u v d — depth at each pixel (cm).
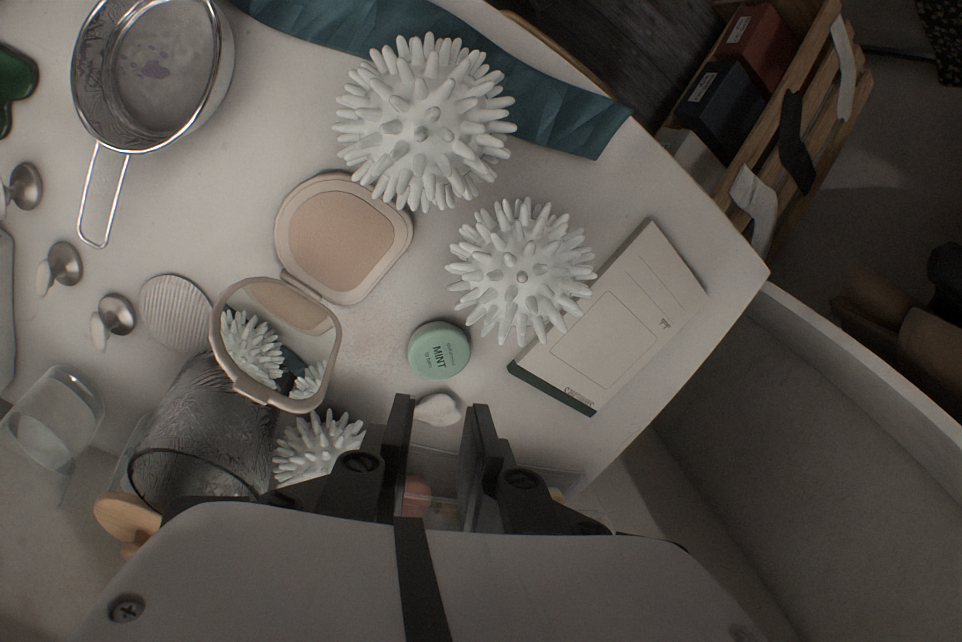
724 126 76.3
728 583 59.3
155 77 13.2
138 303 18.8
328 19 14.7
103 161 14.2
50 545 14.3
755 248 74.4
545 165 21.6
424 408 26.9
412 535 5.5
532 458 35.3
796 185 69.2
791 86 56.4
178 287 18.8
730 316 32.7
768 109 58.4
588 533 7.8
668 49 86.3
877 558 45.6
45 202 13.5
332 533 5.2
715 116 74.5
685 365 34.3
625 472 79.2
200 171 16.6
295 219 18.7
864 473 56.7
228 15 13.1
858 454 59.6
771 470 76.8
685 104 79.8
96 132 11.4
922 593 33.1
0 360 14.3
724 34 74.1
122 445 23.3
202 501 6.4
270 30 14.2
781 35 66.0
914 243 59.5
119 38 11.2
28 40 8.4
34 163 12.1
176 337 20.2
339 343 20.8
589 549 5.9
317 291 21.2
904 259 61.5
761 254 75.7
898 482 48.9
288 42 14.8
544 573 5.0
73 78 9.5
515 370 27.8
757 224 71.2
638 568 5.3
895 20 51.5
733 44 70.8
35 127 11.2
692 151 77.9
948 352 24.7
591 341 28.4
